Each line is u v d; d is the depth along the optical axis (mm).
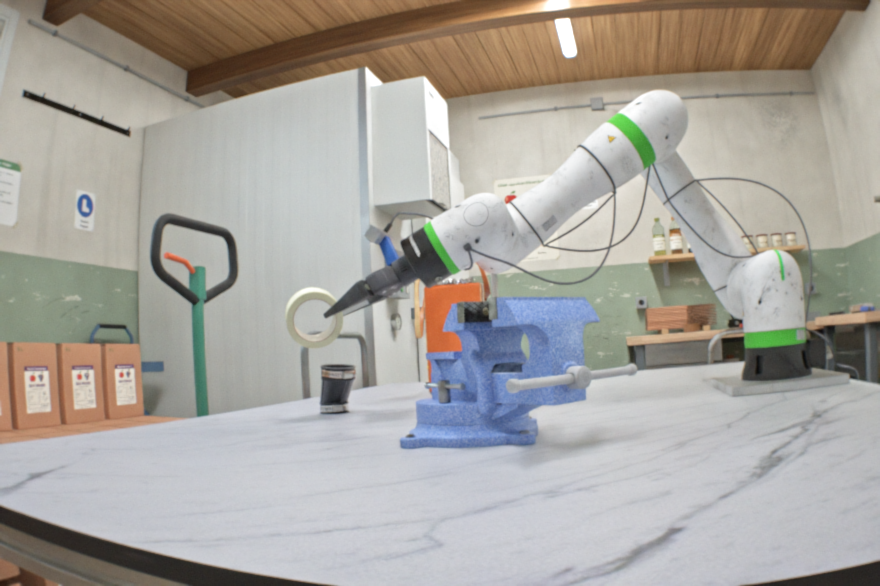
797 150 3735
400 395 1679
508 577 307
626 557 316
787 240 3592
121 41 2956
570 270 4166
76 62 2623
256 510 464
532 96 4321
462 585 299
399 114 2798
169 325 3032
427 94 2806
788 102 3764
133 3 2657
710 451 580
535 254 4242
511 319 680
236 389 2881
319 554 357
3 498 416
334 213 2788
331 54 3333
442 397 792
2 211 2201
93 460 649
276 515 451
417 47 3629
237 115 2999
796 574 240
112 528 381
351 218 2762
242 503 486
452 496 505
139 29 2939
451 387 783
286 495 521
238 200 2951
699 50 3616
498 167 4359
